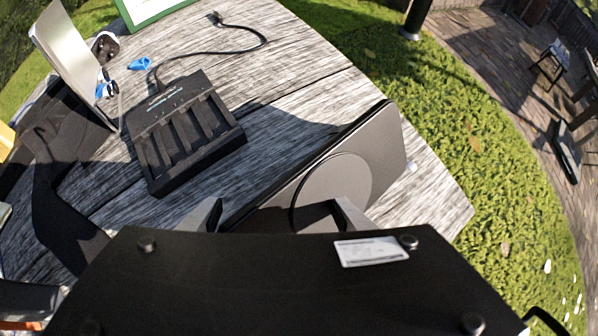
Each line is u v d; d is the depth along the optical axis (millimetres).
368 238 69
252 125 208
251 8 287
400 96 1196
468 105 1221
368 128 146
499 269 832
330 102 222
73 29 113
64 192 169
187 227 96
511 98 1315
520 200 985
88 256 145
